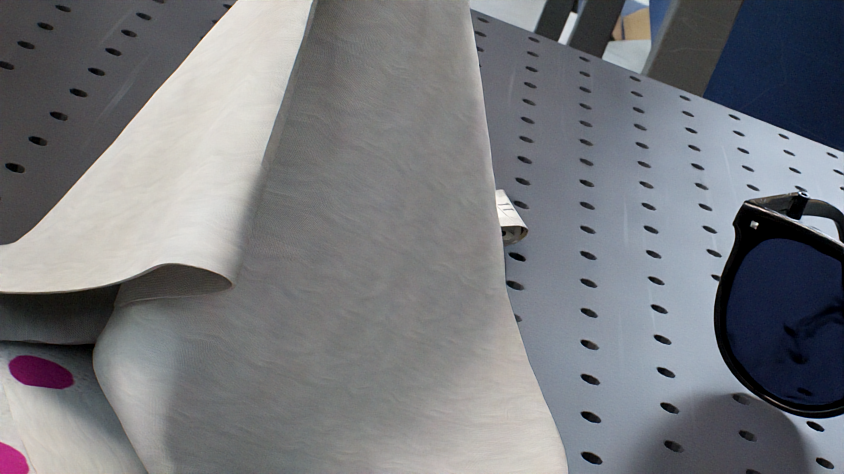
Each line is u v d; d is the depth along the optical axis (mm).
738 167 832
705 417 573
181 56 681
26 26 646
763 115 2133
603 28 2621
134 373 397
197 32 712
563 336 587
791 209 649
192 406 398
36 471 399
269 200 398
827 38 2105
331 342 423
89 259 409
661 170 783
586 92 845
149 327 398
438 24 419
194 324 395
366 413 445
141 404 394
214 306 397
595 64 895
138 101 624
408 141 421
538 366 559
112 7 700
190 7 736
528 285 613
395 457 452
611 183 742
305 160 400
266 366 410
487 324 489
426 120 425
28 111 580
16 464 402
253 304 402
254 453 413
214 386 402
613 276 651
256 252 399
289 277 406
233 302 399
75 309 464
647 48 3234
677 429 557
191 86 413
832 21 2099
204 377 399
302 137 399
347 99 402
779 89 2123
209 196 371
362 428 444
